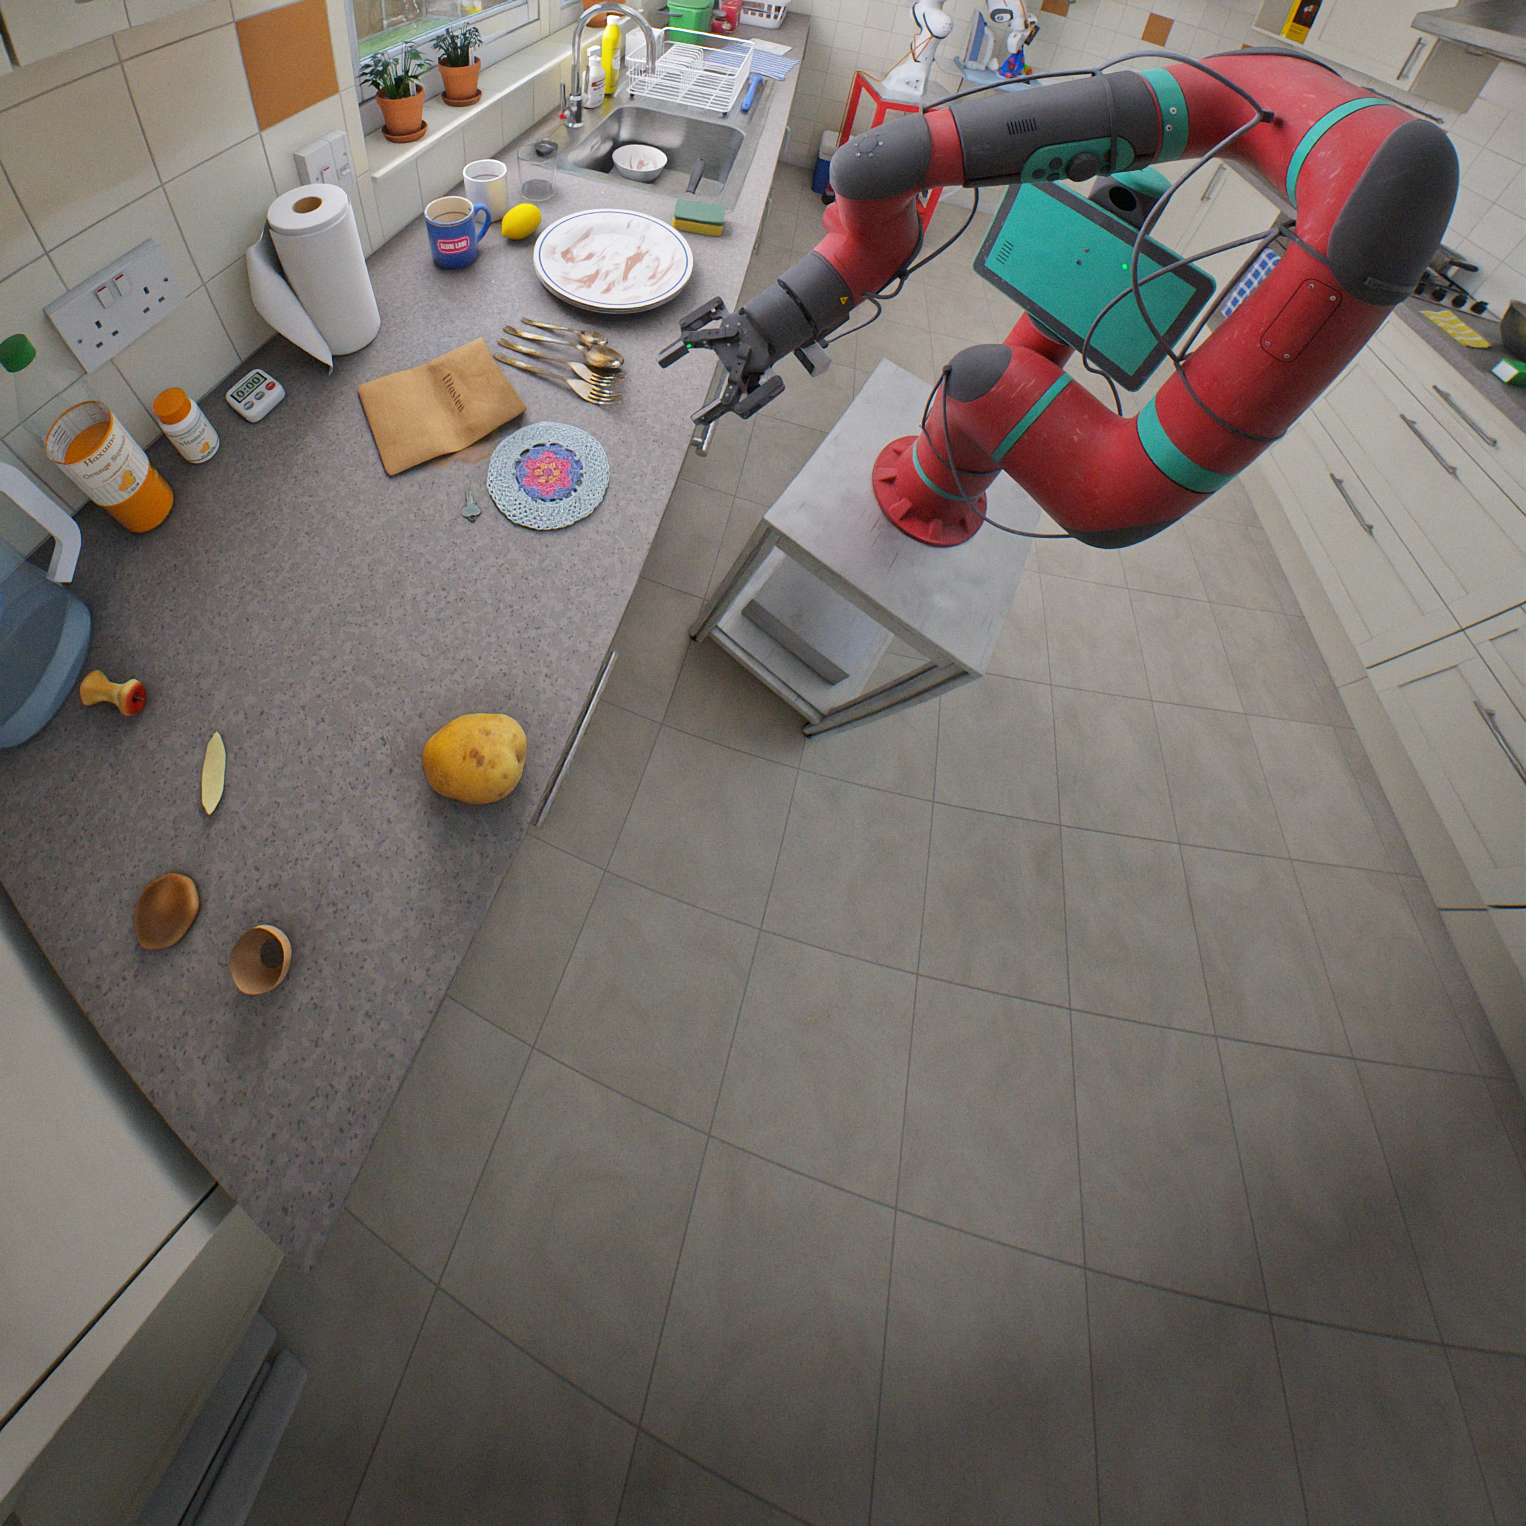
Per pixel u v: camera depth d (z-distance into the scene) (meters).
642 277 0.878
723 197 1.124
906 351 1.910
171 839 0.224
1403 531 0.580
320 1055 0.134
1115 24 2.063
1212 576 0.955
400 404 0.644
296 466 0.562
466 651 0.410
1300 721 0.570
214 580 0.426
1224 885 0.391
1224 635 0.808
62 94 0.399
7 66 0.169
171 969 0.153
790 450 1.561
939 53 2.561
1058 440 0.428
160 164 0.521
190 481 0.518
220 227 0.619
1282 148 0.247
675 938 0.538
